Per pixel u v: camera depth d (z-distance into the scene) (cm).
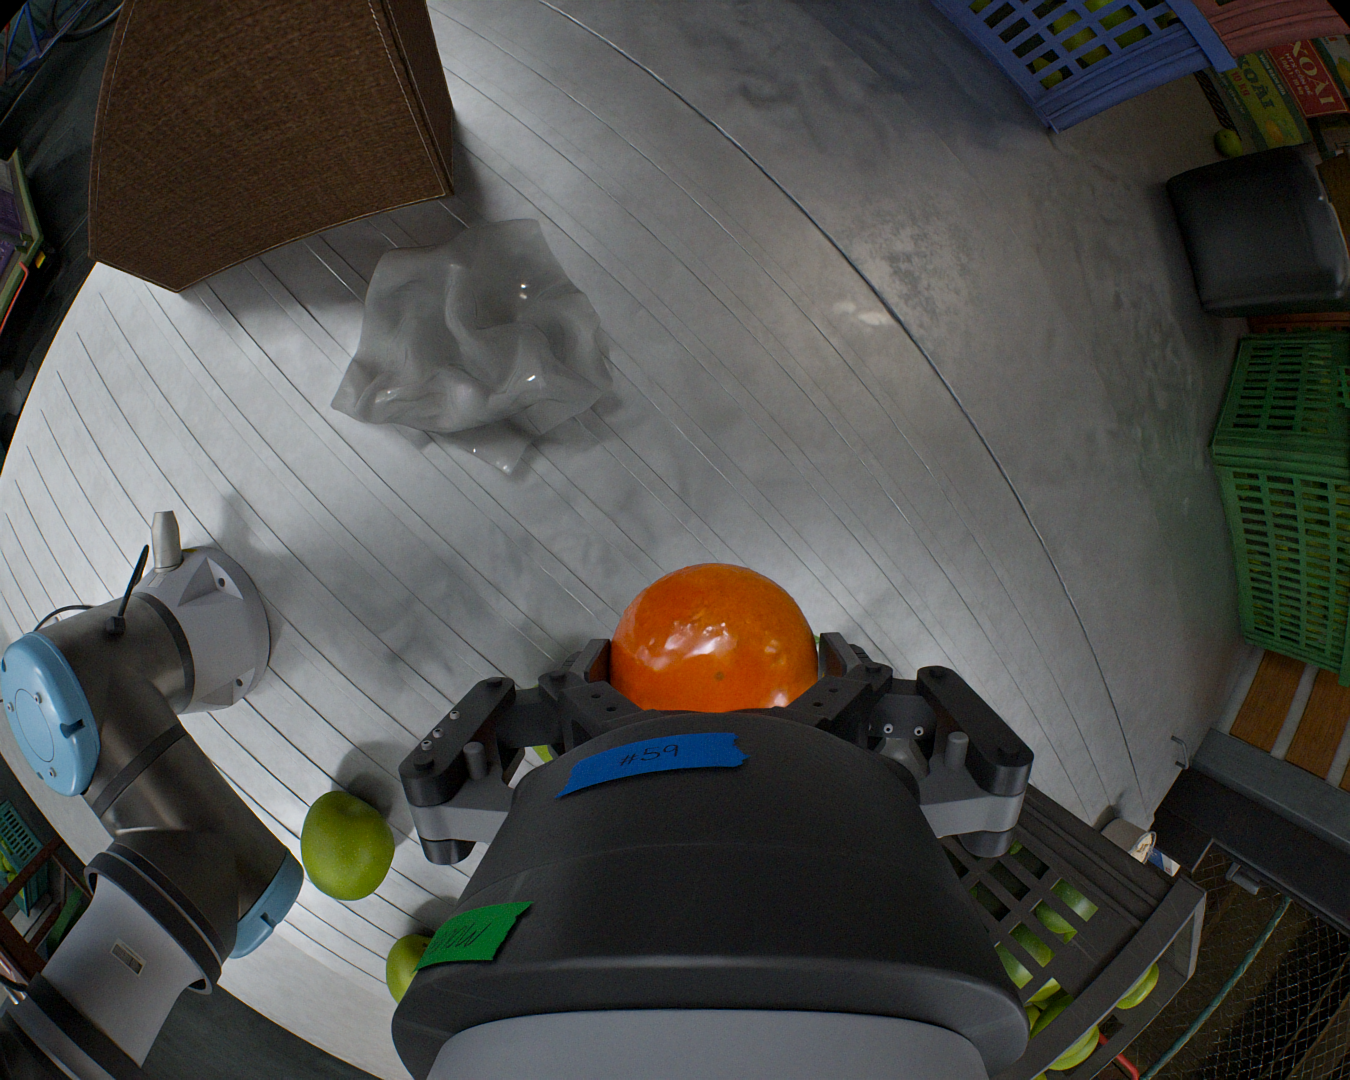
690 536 38.3
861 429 39.5
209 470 29.8
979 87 35.9
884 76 34.1
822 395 38.3
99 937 8.9
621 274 33.9
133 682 18.1
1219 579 57.8
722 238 34.8
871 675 14.3
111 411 26.1
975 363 40.2
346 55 12.9
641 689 17.6
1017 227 39.5
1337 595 35.7
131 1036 6.6
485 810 9.9
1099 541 47.1
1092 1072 33.1
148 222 16.2
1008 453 42.3
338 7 9.6
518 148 30.5
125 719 16.5
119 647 18.0
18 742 11.3
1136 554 49.3
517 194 31.3
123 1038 6.0
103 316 23.9
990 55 34.7
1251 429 43.7
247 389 29.6
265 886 19.6
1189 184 37.7
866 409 39.3
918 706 13.8
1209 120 46.0
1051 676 49.2
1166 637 54.2
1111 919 25.5
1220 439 49.3
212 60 8.4
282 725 34.3
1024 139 38.0
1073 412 43.5
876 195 35.8
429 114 21.2
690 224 34.2
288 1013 42.7
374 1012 41.6
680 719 7.1
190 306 26.8
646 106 31.5
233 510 30.9
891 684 14.5
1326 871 26.3
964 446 41.8
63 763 12.4
